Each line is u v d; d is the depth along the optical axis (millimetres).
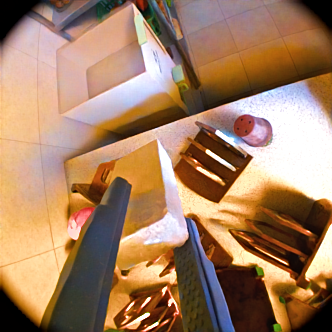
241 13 1168
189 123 411
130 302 405
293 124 334
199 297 78
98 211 76
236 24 1180
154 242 104
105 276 55
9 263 347
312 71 1000
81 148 649
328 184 307
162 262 420
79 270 51
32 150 475
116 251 66
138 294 420
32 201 443
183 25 1329
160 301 398
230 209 371
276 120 346
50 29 606
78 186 377
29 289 368
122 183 107
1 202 371
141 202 114
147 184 126
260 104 358
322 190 310
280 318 319
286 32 1057
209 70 1241
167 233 101
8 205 384
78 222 419
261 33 1117
